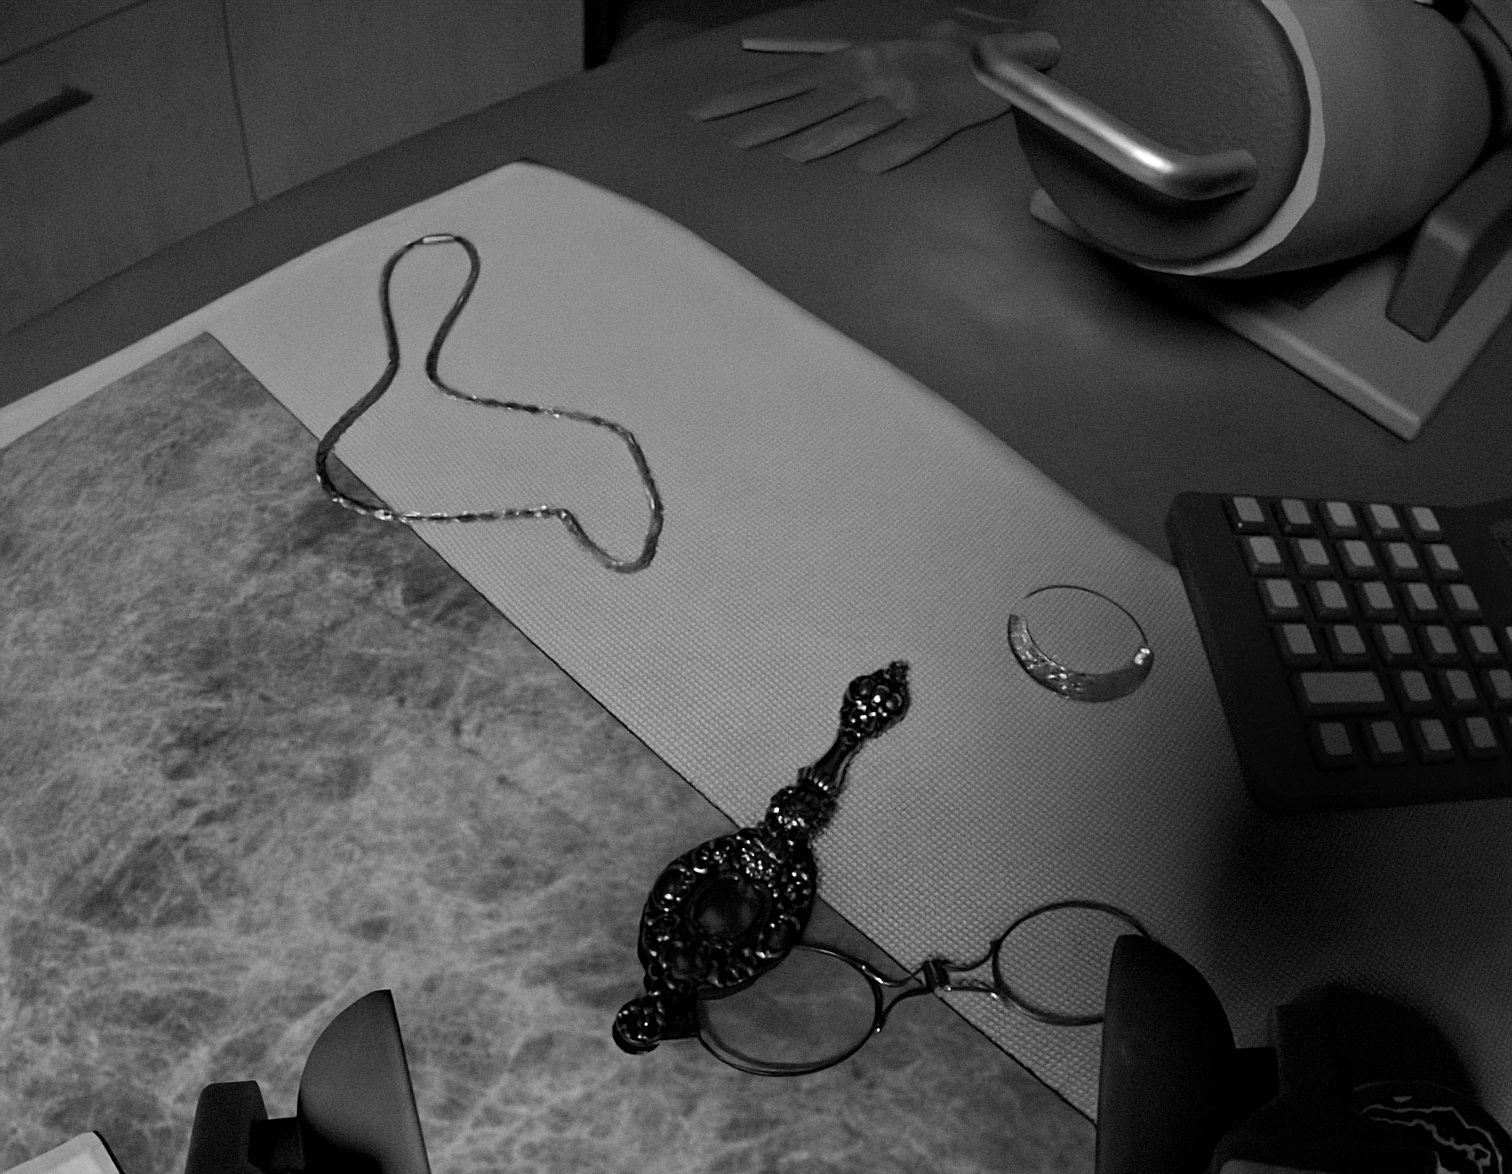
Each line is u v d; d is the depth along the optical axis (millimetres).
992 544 336
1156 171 242
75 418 347
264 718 281
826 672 304
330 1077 110
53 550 311
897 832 276
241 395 357
